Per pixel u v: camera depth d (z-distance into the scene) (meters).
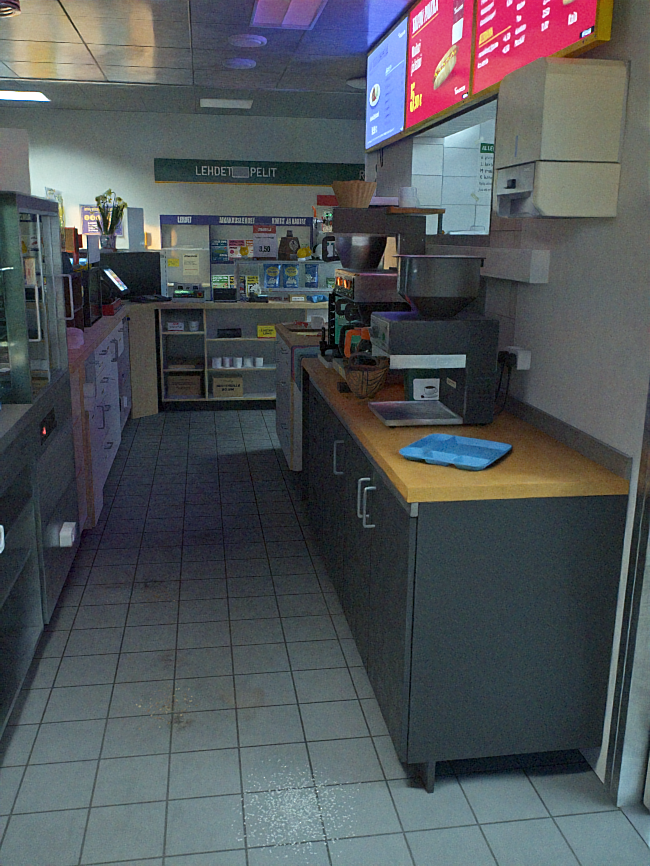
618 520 2.046
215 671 2.748
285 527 4.105
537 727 2.162
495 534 2.002
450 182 4.380
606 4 1.960
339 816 2.071
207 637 2.978
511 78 2.165
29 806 2.092
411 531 1.968
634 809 2.105
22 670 2.516
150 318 6.430
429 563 1.993
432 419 2.533
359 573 2.633
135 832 2.006
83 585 3.401
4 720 2.258
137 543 3.868
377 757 2.307
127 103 9.339
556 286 2.429
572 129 1.994
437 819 2.065
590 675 2.147
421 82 3.549
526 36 2.409
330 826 2.036
